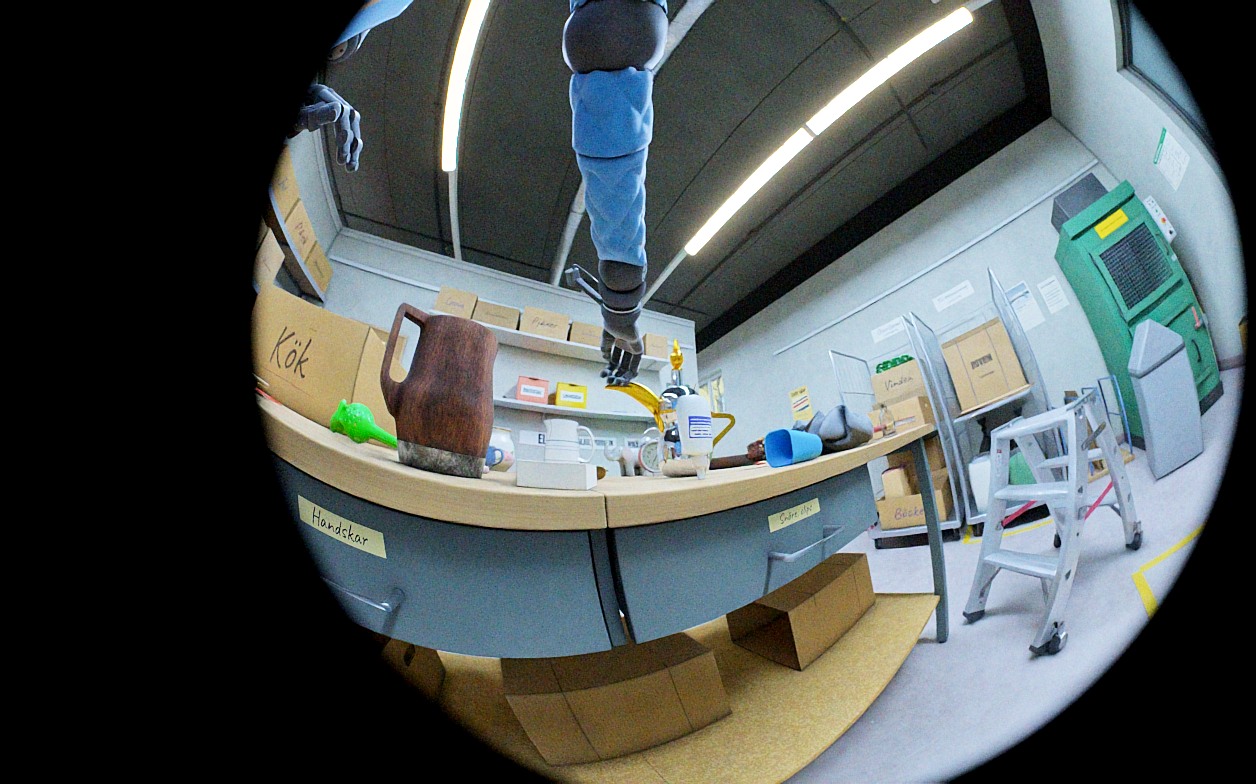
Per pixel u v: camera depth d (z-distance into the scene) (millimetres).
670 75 1682
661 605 179
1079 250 1078
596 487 259
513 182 2088
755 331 4408
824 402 3218
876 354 2861
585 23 110
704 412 418
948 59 1512
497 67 1085
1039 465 696
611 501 188
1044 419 604
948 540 1278
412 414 139
